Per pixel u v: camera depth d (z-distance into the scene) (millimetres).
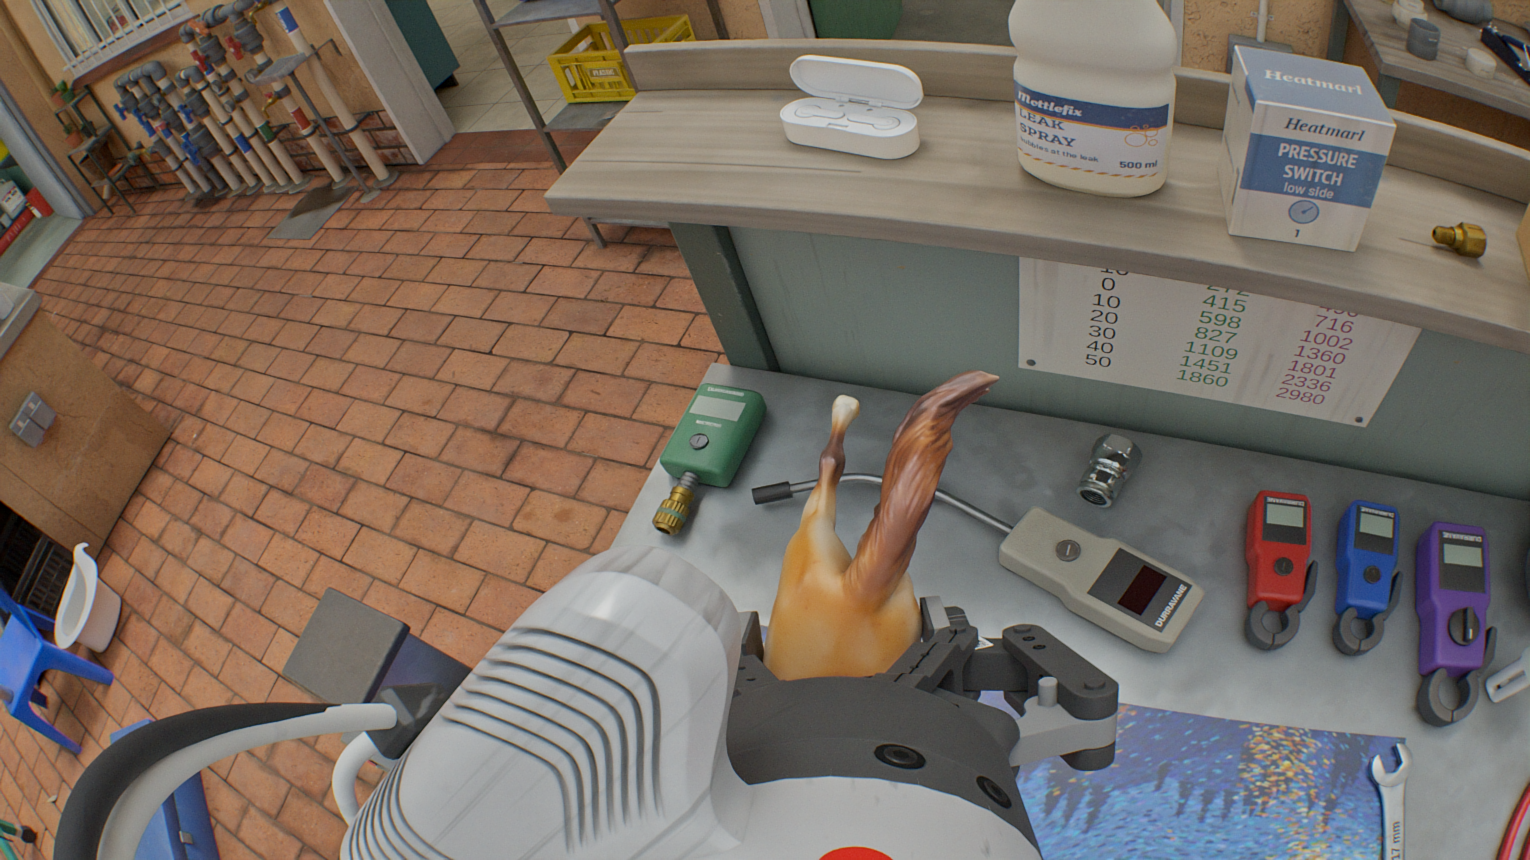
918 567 620
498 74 3315
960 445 680
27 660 1420
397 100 2684
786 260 650
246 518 1944
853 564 253
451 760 97
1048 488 639
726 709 105
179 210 3452
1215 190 399
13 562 1920
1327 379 532
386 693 112
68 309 3210
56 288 3481
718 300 701
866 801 106
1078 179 402
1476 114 1288
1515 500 513
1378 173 307
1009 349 651
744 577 643
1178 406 632
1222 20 1457
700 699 96
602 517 1734
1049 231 400
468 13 4072
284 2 2159
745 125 511
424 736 103
